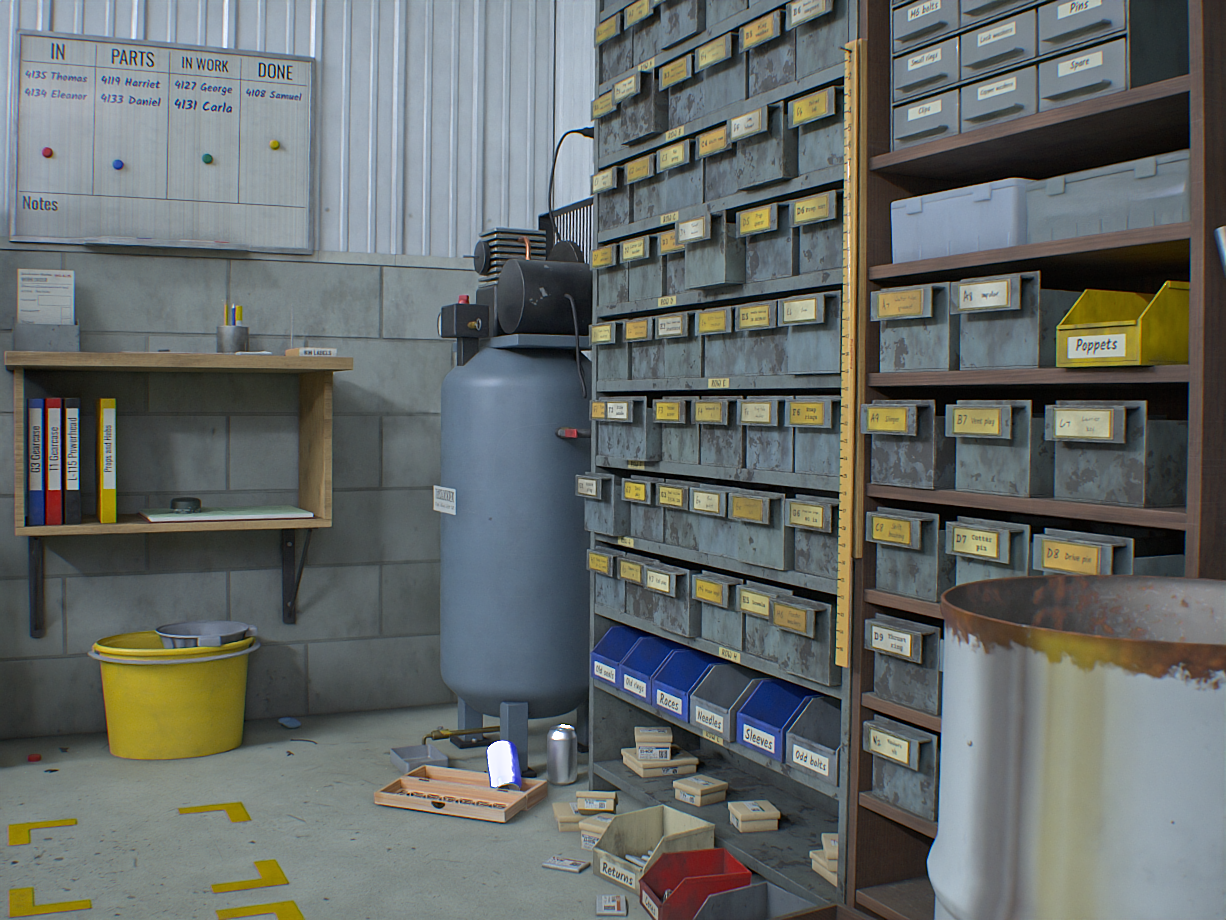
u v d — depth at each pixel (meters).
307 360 2.934
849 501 1.843
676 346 2.396
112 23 3.123
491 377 2.838
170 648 3.005
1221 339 1.327
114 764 2.898
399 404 3.478
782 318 2.000
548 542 2.845
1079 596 1.202
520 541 2.835
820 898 1.976
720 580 2.228
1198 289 1.319
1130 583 1.202
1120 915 0.872
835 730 2.092
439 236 3.514
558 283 2.829
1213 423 1.326
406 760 2.982
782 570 2.056
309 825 2.507
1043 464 1.568
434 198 3.504
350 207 3.406
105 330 3.147
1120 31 1.433
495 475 2.837
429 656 3.540
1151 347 1.378
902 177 1.867
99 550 3.159
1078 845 0.889
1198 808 0.849
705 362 2.304
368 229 3.428
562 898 2.149
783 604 1.984
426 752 3.009
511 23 3.579
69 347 2.955
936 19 1.727
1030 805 0.919
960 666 1.002
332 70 3.369
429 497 3.523
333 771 2.887
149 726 2.932
